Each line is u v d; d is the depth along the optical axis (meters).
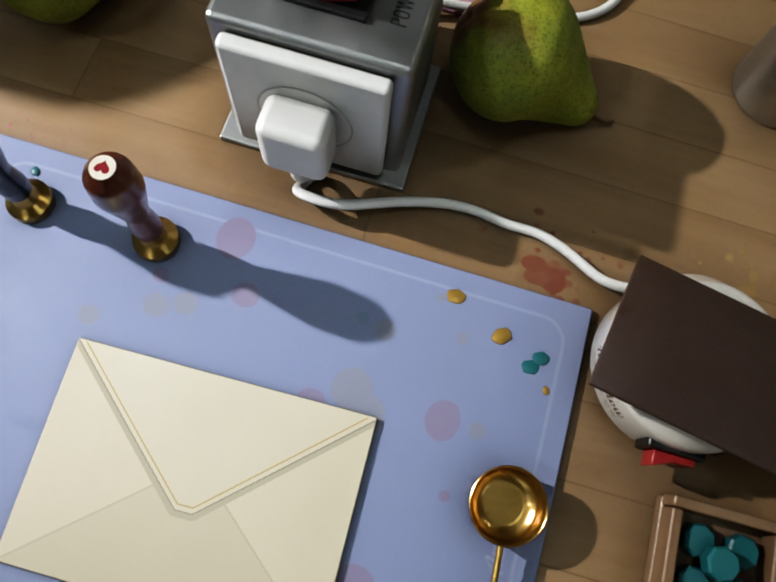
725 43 0.425
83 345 0.339
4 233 0.357
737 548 0.320
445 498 0.331
